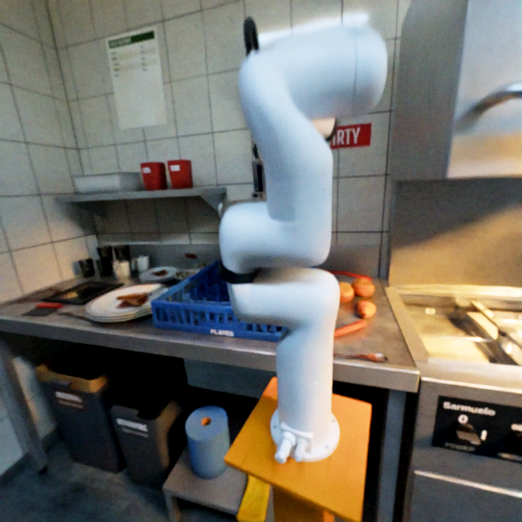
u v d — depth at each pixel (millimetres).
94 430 1218
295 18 1090
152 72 1309
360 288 1025
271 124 287
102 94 1422
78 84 1445
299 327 397
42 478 1288
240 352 731
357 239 1253
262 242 347
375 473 1042
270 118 285
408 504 715
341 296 987
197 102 1292
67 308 1093
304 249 341
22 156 1285
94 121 1478
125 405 1071
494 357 811
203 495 999
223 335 819
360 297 1043
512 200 976
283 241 340
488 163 485
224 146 1312
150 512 1127
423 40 669
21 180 1284
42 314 1040
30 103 1313
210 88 1257
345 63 292
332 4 1044
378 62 288
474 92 464
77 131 1527
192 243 1510
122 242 1649
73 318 1000
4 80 1209
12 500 1200
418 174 682
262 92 284
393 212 1108
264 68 295
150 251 1583
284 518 514
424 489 683
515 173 478
